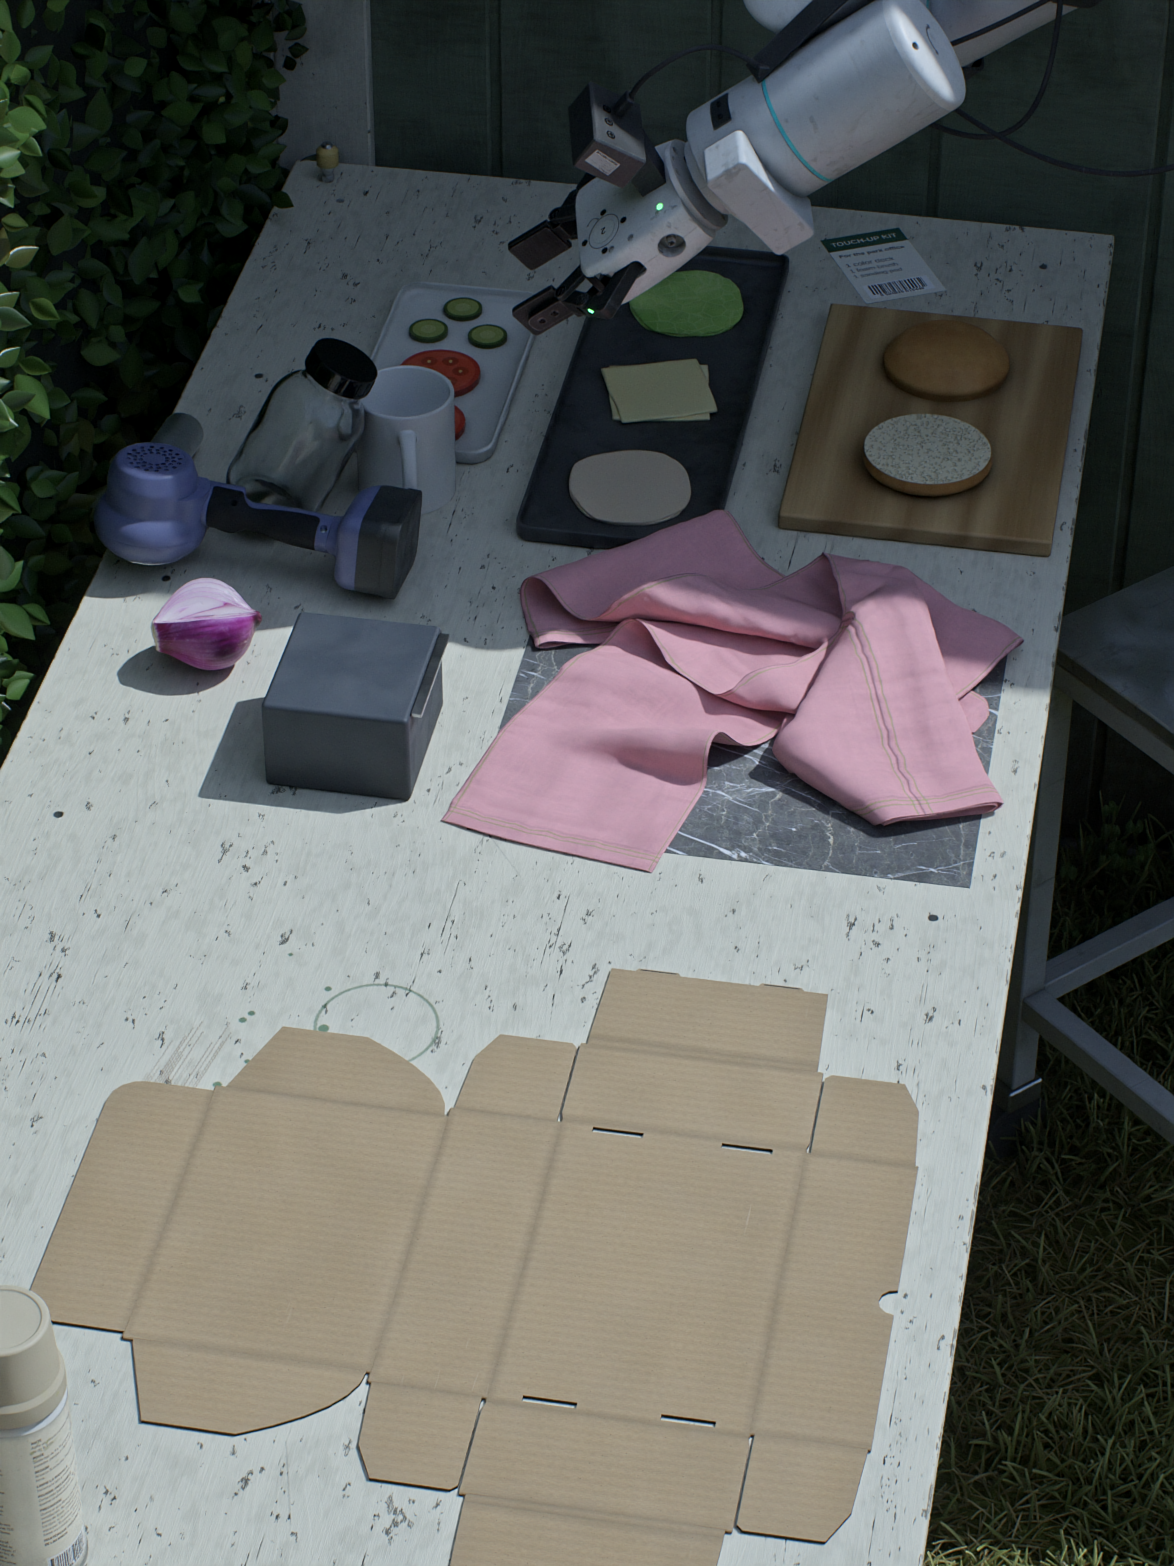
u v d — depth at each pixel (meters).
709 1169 2.534
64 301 3.180
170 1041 2.637
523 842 2.799
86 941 2.718
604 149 2.828
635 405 3.241
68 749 2.890
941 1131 2.566
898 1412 2.371
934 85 2.779
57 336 3.172
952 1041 2.636
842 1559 2.279
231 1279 2.456
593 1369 2.395
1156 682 3.189
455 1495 2.319
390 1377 2.390
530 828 2.811
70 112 3.133
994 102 3.455
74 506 3.219
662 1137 2.558
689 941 2.718
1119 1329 3.414
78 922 2.734
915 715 2.877
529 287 3.407
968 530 3.085
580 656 2.961
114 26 3.229
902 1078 2.607
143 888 2.763
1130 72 3.411
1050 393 3.243
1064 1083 3.676
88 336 3.255
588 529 3.107
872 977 2.688
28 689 3.196
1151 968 3.753
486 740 2.898
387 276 3.422
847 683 2.883
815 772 2.832
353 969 2.695
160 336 3.290
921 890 2.761
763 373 3.296
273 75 3.483
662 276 2.907
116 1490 2.321
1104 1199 3.562
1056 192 3.499
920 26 2.794
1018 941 3.444
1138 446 3.649
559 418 3.232
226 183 3.416
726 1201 2.511
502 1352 2.407
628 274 2.896
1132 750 3.870
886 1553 2.283
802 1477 2.326
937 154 3.505
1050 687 2.951
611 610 2.976
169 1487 2.323
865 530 3.098
